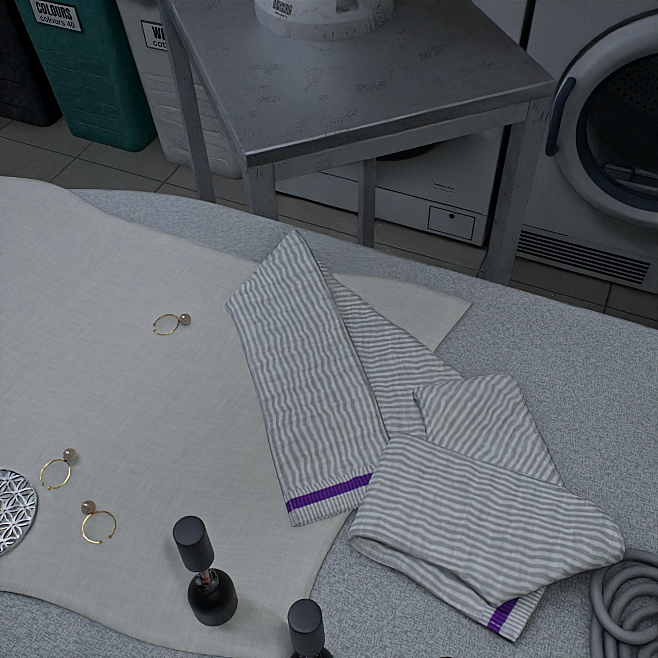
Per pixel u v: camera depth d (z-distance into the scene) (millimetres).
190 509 401
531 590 351
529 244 1708
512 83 671
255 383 452
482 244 1774
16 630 362
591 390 447
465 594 363
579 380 452
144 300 505
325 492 400
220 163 1960
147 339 482
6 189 588
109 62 1854
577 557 356
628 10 1249
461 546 367
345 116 643
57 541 391
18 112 2168
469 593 363
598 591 357
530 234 1685
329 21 715
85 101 1999
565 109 1376
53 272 525
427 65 695
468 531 372
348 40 729
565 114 1383
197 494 407
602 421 432
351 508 396
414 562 370
